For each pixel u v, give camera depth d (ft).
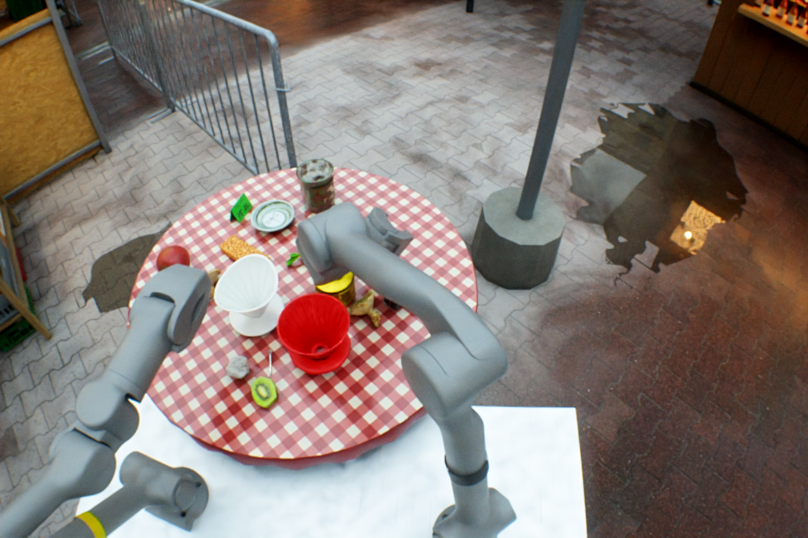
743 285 7.121
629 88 11.932
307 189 3.083
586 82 11.979
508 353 6.360
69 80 8.127
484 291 7.095
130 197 8.619
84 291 6.984
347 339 2.487
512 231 6.584
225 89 11.541
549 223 6.704
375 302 2.748
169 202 8.486
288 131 6.336
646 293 7.040
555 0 17.326
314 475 2.372
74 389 5.748
